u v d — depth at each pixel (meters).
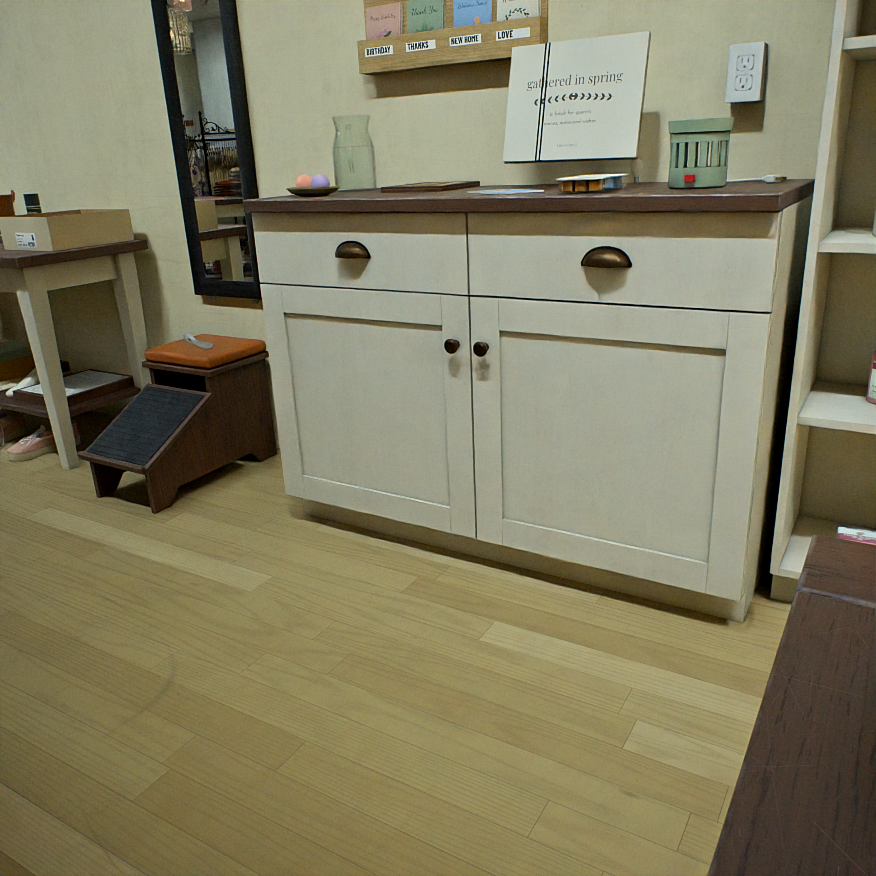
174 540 2.176
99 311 3.124
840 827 0.275
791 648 0.372
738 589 1.593
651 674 1.537
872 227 1.650
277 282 1.978
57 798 1.302
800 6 1.605
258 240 1.967
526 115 1.792
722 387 1.488
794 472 1.686
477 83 2.013
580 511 1.738
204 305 2.799
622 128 1.683
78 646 1.714
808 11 1.601
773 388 1.562
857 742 0.313
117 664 1.645
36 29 2.799
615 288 1.527
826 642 0.375
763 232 1.359
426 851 1.171
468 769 1.323
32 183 3.088
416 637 1.690
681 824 1.197
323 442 2.084
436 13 1.989
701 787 1.264
